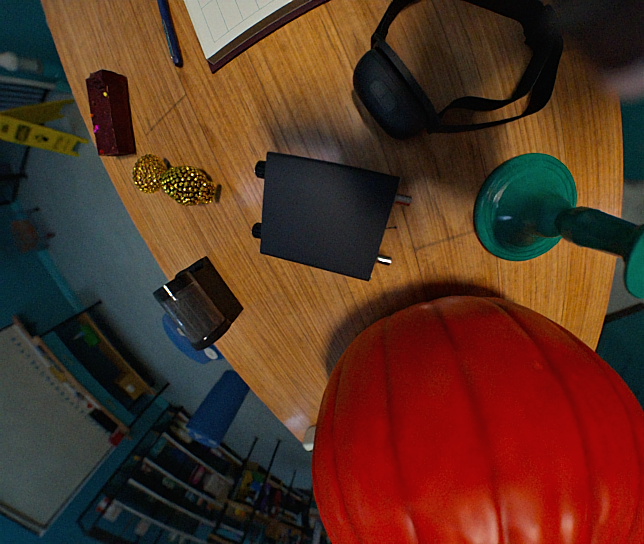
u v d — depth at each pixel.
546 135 0.134
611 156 0.124
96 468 1.773
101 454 1.900
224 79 0.162
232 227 0.227
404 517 0.067
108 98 0.157
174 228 0.243
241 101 0.169
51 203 1.589
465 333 0.114
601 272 0.166
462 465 0.067
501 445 0.065
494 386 0.082
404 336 0.137
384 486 0.078
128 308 1.977
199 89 0.168
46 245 1.873
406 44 0.129
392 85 0.120
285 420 0.399
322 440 0.126
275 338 0.290
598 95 0.109
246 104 0.169
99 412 1.733
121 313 2.067
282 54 0.147
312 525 2.612
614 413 0.058
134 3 0.133
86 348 2.194
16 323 1.510
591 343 0.201
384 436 0.093
